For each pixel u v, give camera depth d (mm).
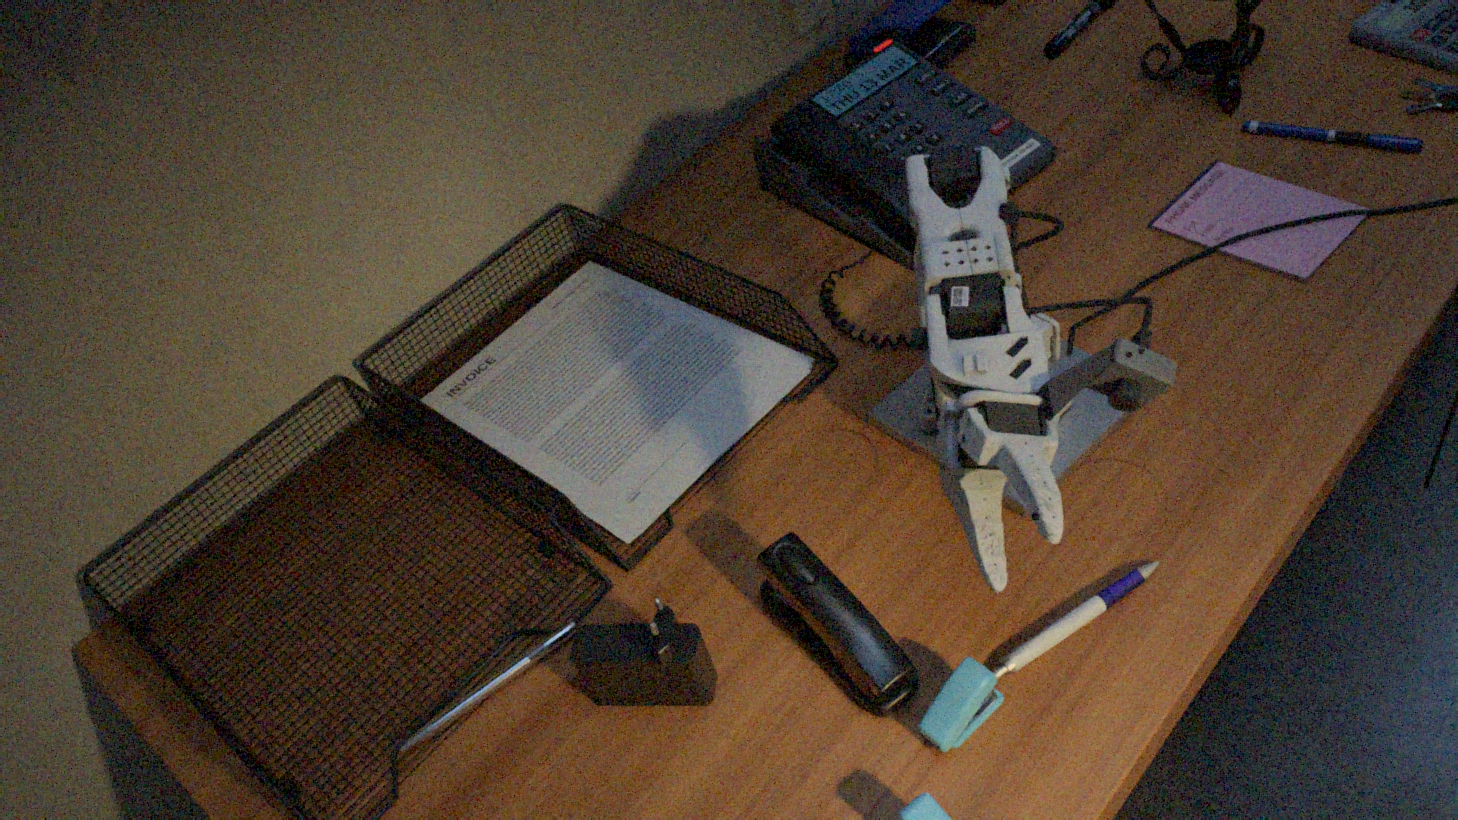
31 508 855
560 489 924
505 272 1108
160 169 829
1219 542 784
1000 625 772
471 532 915
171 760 826
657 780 743
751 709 765
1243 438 840
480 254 1077
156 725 850
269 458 975
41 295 802
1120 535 803
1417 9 1132
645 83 1148
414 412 1035
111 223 819
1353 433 824
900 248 1031
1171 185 1049
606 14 1078
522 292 1126
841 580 821
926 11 1202
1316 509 820
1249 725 1449
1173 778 1421
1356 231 963
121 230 826
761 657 791
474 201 1048
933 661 763
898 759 721
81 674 938
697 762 746
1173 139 1094
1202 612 751
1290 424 840
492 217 1071
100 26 764
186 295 880
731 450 928
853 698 756
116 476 895
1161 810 1398
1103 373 640
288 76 873
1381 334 882
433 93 973
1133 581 764
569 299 1089
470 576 890
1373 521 1614
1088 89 1177
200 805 796
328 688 843
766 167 1128
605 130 1133
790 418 940
